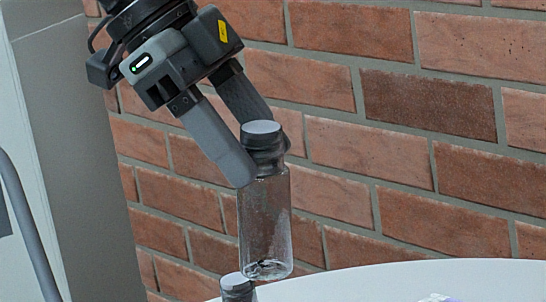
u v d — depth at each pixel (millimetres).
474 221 1485
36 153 2287
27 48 2256
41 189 2312
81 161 2373
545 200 1385
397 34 1486
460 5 1395
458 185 1485
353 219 1662
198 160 1911
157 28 817
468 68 1411
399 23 1478
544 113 1346
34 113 2277
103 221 2426
